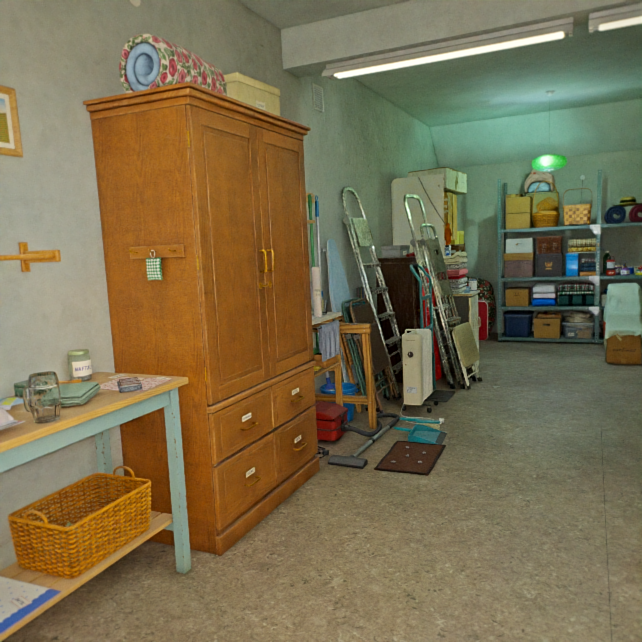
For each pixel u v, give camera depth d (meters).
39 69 2.274
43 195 2.292
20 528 2.031
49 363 2.325
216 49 3.323
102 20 2.559
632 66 5.335
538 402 4.630
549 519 2.720
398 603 2.139
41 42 2.282
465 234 8.131
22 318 2.214
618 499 2.897
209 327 2.419
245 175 2.661
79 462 2.468
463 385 5.136
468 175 8.009
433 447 3.693
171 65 2.383
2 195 2.136
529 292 7.334
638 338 5.770
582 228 6.847
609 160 7.301
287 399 3.046
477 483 3.149
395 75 5.209
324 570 2.375
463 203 8.086
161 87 2.286
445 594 2.181
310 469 3.311
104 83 2.570
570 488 3.042
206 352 2.415
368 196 5.600
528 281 7.876
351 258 5.224
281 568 2.404
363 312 4.647
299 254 3.161
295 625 2.042
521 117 7.188
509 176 7.797
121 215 2.497
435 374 5.440
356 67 3.823
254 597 2.215
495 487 3.089
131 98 2.367
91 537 2.033
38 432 1.718
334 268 4.653
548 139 7.349
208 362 2.418
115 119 2.441
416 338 4.320
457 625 2.006
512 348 6.925
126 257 2.517
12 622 1.770
